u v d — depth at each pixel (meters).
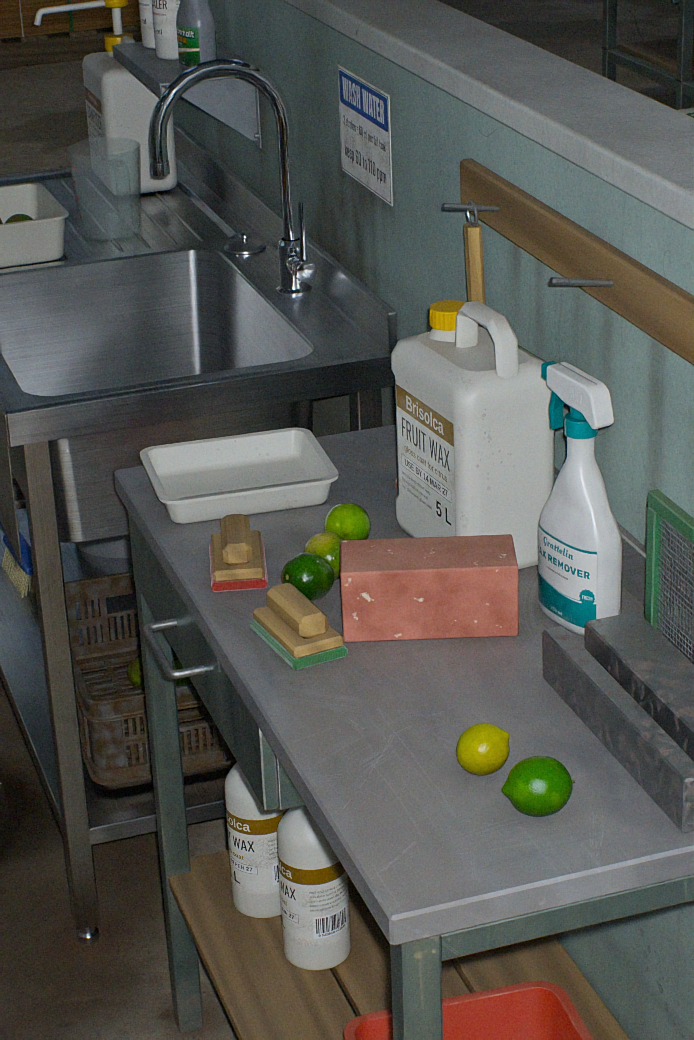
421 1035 1.745
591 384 2.015
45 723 3.266
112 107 3.554
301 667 2.062
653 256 2.035
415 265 2.714
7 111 7.991
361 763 1.897
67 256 3.321
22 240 3.262
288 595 2.105
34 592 3.680
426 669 2.055
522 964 2.558
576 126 2.162
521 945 2.594
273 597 2.112
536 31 8.992
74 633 3.408
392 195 2.753
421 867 1.741
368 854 1.761
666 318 1.989
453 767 1.884
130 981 2.979
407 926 1.685
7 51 8.690
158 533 2.374
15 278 3.247
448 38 2.596
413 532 2.313
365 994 2.516
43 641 2.858
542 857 1.747
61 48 8.762
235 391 2.778
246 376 2.777
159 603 2.429
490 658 2.071
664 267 2.015
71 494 2.808
